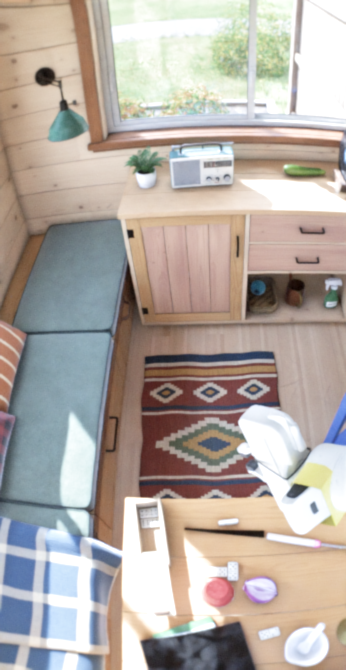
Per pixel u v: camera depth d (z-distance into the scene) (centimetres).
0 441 139.5
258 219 180.3
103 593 121.9
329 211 175.0
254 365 224.7
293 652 81.3
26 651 101.3
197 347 232.5
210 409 209.7
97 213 224.7
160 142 188.7
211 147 196.2
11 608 108.6
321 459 55.0
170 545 101.5
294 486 54.0
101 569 124.3
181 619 89.2
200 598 92.9
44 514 132.0
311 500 52.8
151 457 194.3
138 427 204.3
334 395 214.0
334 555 98.9
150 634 86.3
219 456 195.0
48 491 137.3
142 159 174.7
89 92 165.0
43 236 230.7
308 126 194.4
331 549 100.1
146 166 174.2
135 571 96.9
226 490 185.0
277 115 193.8
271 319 232.2
